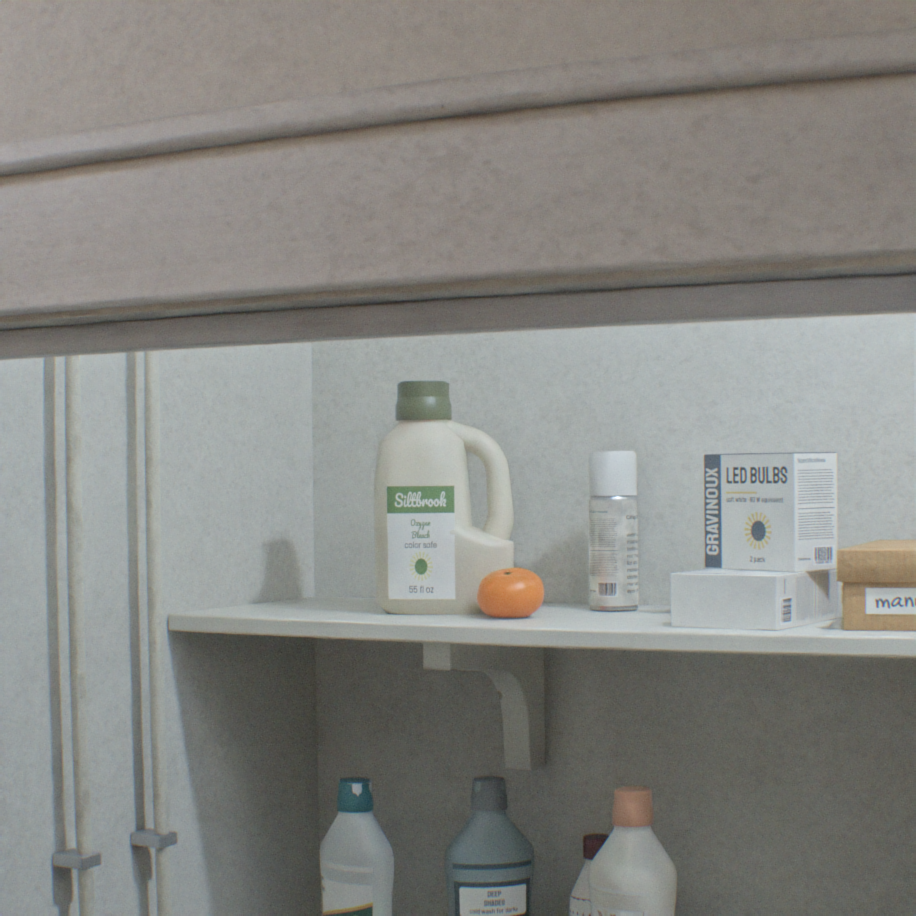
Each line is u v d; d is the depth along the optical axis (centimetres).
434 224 105.7
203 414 209.3
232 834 212.3
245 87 114.6
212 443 210.7
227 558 212.9
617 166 100.2
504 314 111.0
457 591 196.9
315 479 228.7
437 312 113.2
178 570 204.7
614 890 181.2
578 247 101.3
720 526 184.2
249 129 110.2
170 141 113.1
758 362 201.0
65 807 186.5
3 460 179.8
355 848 198.8
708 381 203.9
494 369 216.8
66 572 187.9
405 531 197.4
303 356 227.5
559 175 101.9
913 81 92.1
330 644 227.6
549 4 104.4
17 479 181.6
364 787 200.9
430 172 105.8
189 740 205.6
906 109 92.3
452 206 105.1
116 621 194.9
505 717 210.8
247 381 217.0
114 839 193.3
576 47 103.6
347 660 226.4
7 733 179.2
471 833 200.0
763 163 96.1
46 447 185.5
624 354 208.8
